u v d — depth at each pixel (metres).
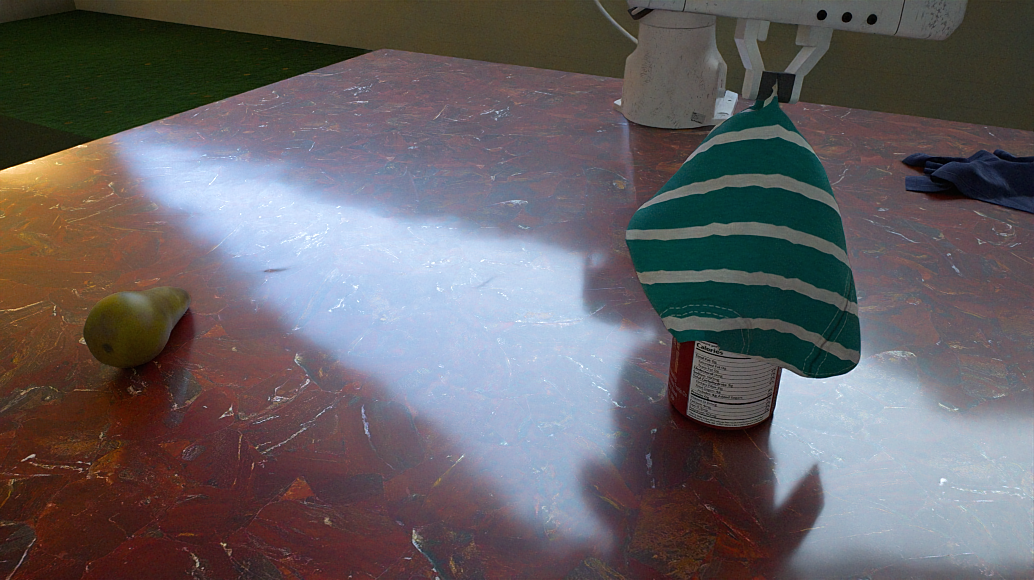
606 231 0.860
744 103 1.272
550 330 0.686
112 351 0.612
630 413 0.585
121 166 1.058
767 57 3.932
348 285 0.762
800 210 0.478
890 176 0.988
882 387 0.608
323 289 0.756
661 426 0.571
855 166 1.020
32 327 0.703
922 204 0.911
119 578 0.459
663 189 0.515
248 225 0.886
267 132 1.176
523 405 0.595
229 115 1.254
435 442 0.559
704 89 1.149
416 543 0.479
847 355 0.510
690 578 0.453
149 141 1.147
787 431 0.565
